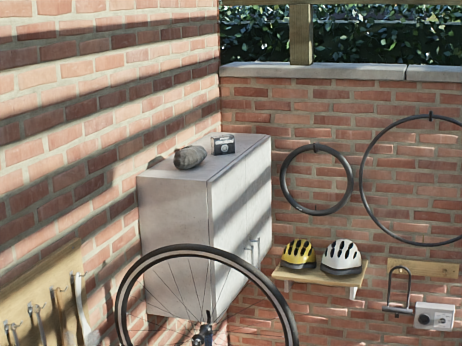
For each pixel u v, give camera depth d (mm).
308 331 3262
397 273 2983
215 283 2261
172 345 2676
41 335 1643
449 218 2849
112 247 2125
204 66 2853
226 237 2349
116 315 2085
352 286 2781
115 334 2167
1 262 1546
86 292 1966
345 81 2850
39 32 1644
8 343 1550
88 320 1945
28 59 1607
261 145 2743
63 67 1771
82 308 1907
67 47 1782
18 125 1590
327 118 2926
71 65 1809
